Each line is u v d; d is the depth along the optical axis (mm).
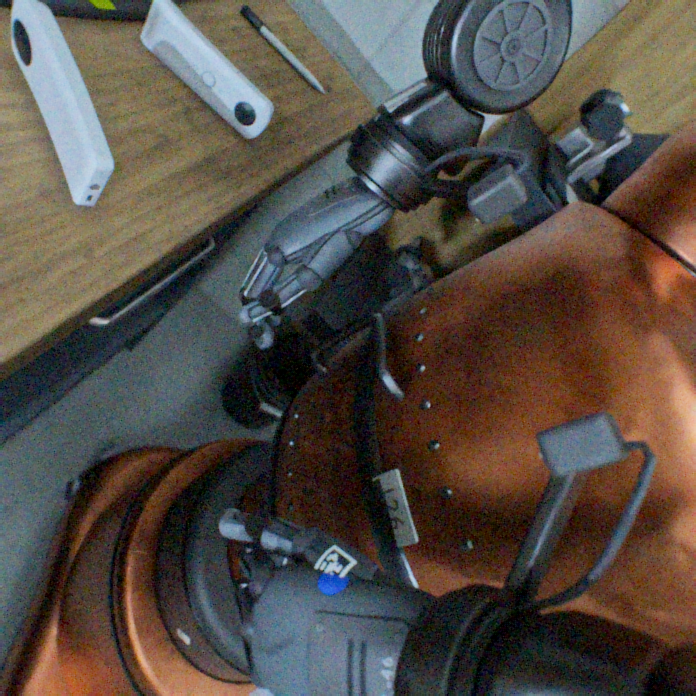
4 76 336
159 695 575
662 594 216
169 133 420
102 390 1179
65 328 295
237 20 600
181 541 587
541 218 652
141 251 343
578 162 786
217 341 1481
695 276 311
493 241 1113
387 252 1182
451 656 142
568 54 887
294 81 630
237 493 630
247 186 460
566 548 233
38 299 279
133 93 412
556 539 170
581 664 125
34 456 1021
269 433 1455
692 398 223
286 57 637
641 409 224
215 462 750
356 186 306
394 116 275
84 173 304
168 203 381
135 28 455
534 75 258
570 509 171
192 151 429
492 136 974
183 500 663
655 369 230
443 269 1194
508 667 130
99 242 323
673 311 254
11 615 902
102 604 620
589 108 705
